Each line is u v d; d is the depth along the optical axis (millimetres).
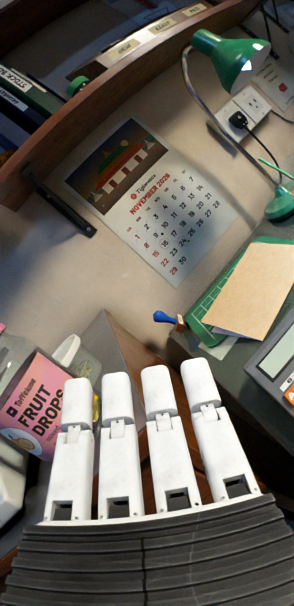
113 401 139
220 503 76
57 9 452
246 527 61
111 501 93
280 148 685
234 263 640
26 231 602
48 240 616
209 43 352
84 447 118
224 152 658
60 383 269
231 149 660
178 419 127
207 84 615
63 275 636
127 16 529
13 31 425
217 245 696
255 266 510
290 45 628
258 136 667
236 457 100
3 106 445
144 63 433
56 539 66
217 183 669
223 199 677
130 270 665
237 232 700
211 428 117
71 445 118
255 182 687
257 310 449
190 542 60
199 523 67
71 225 621
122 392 143
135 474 102
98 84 386
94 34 530
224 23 494
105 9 513
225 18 456
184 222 669
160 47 406
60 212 606
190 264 689
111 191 623
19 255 608
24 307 630
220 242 696
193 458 265
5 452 308
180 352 724
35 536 67
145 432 231
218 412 125
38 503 266
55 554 60
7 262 605
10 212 587
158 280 682
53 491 96
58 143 470
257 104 616
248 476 91
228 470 96
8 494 251
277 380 305
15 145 395
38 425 246
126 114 594
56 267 630
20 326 635
